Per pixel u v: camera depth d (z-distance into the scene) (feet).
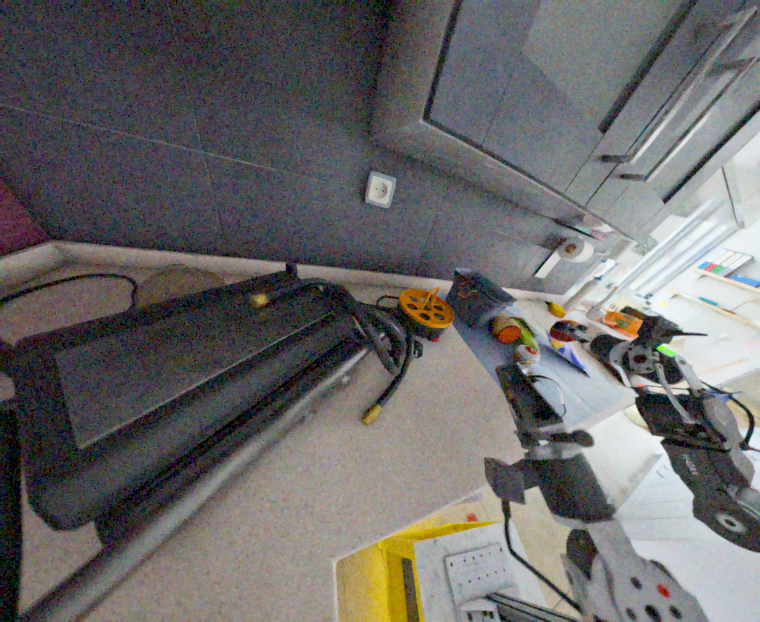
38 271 1.087
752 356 6.043
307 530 0.626
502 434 1.121
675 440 0.883
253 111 1.090
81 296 1.075
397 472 0.838
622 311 3.899
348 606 1.953
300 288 1.133
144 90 0.918
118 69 0.851
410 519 0.719
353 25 0.971
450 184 1.722
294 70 1.026
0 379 0.683
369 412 0.964
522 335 1.914
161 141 1.058
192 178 1.208
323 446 0.844
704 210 1.922
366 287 2.113
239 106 1.059
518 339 1.933
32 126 0.876
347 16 0.945
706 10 0.564
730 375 6.424
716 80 0.735
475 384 1.396
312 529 0.631
